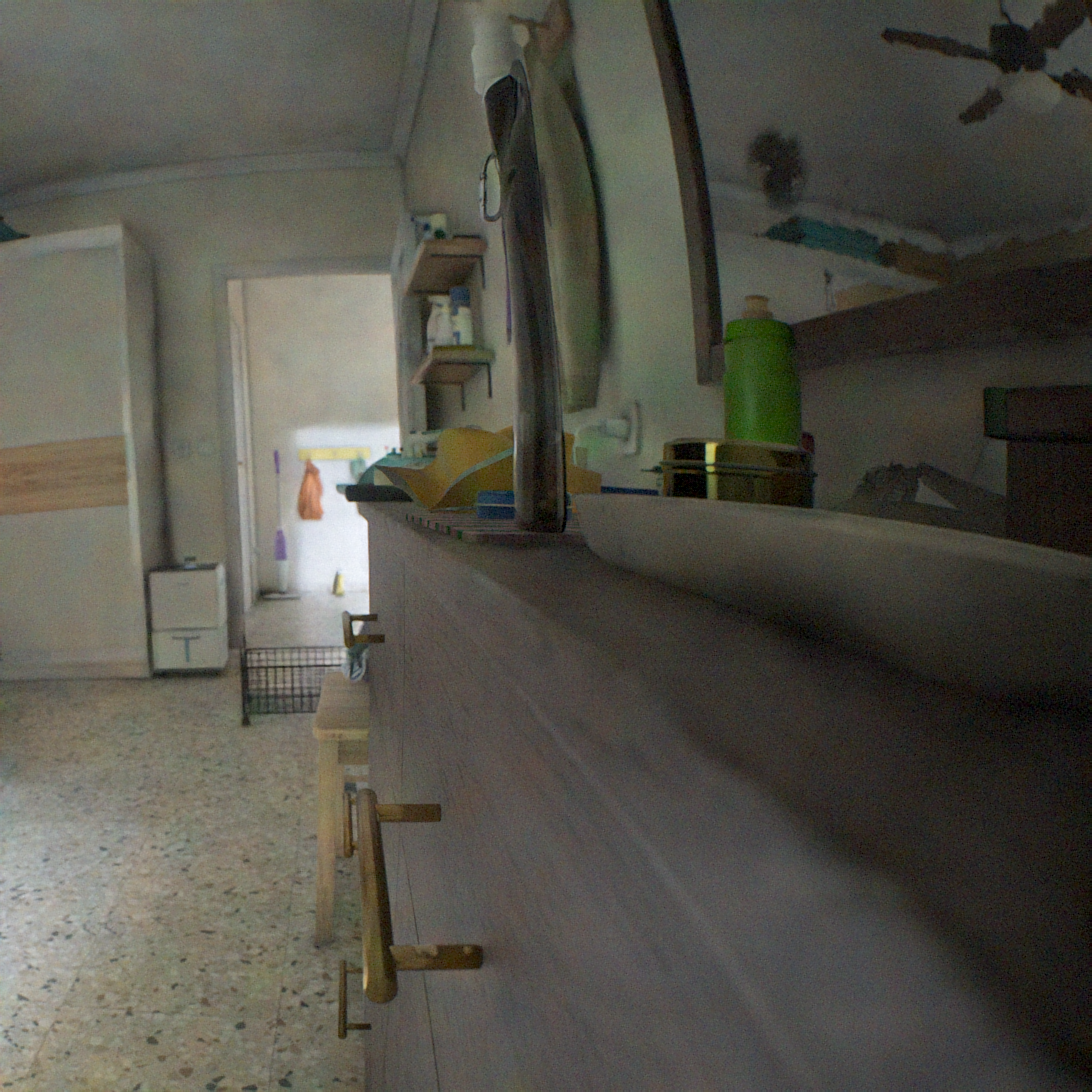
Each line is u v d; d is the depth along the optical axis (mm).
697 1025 92
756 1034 75
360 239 3456
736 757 70
